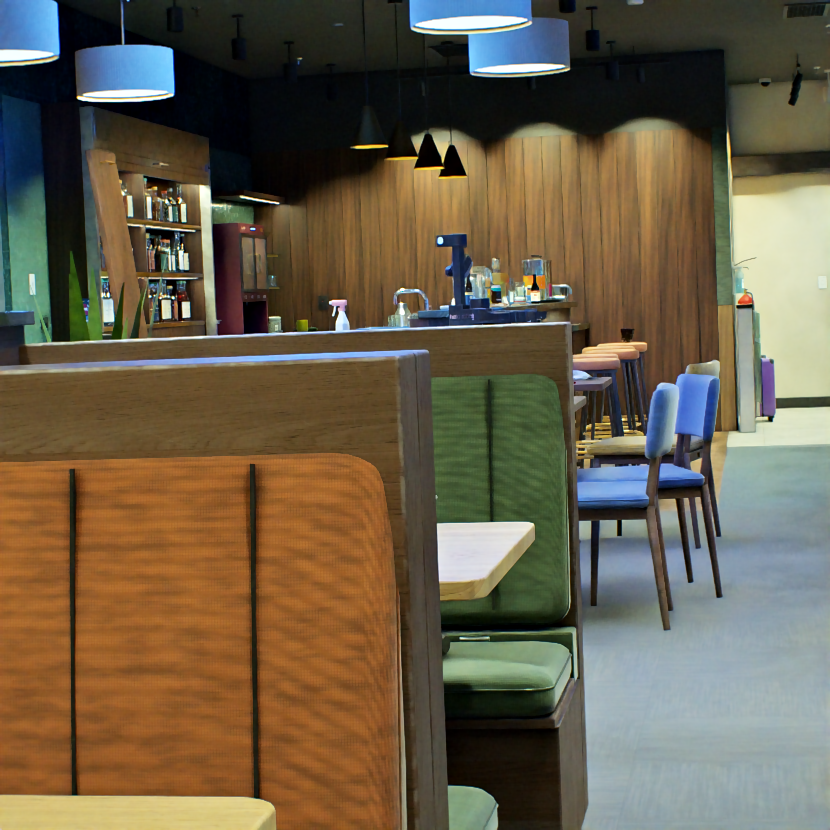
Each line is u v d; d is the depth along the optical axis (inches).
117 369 82.04
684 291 603.93
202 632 80.55
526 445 152.77
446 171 553.25
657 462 254.49
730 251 600.64
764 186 701.43
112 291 414.48
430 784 84.13
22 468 82.91
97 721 81.04
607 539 352.59
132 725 80.77
